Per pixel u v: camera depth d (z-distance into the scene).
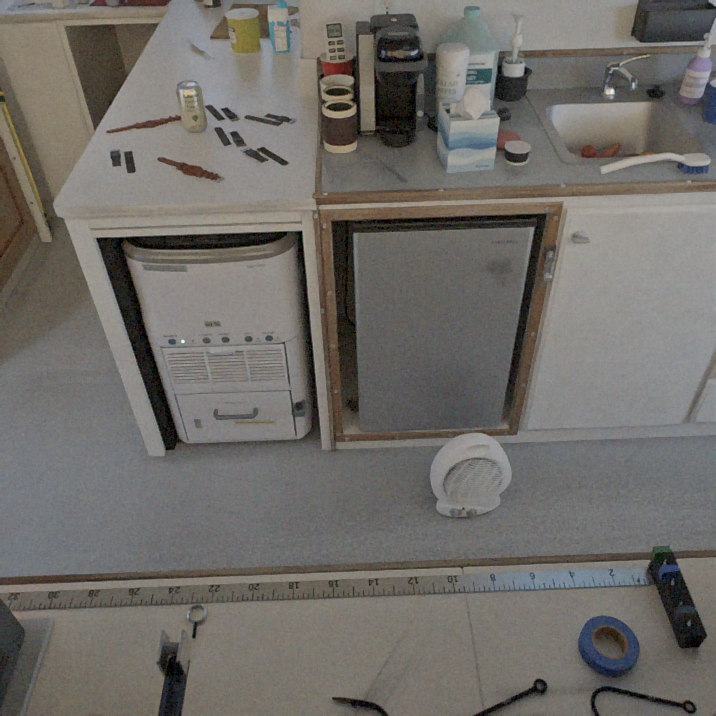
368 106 1.754
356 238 1.654
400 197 1.585
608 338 1.891
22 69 2.838
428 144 1.774
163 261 1.708
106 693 0.780
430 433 2.154
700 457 2.151
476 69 1.829
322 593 0.863
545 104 1.942
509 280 1.753
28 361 2.546
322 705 0.765
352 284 2.492
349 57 1.926
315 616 0.843
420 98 1.736
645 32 1.871
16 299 2.830
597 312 1.827
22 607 0.857
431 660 0.800
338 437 2.152
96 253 1.676
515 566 0.888
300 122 1.890
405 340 1.879
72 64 2.850
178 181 1.653
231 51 2.315
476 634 0.822
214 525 2.001
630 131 1.997
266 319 1.844
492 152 1.637
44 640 0.819
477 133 1.599
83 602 0.861
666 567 0.813
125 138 1.836
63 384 2.452
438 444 2.203
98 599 0.863
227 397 2.036
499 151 1.737
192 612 0.850
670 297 1.801
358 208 1.613
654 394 2.049
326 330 1.854
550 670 0.789
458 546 1.934
